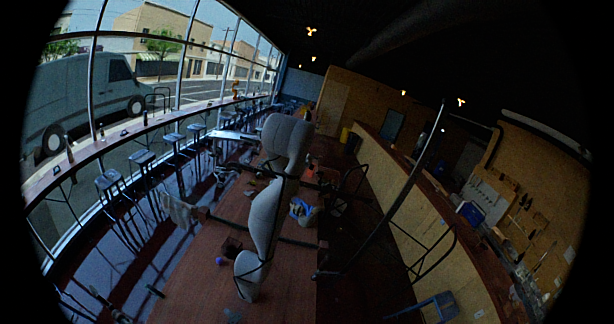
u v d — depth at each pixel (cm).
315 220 107.8
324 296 147.2
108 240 90.5
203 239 72.0
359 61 448.0
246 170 140.2
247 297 49.3
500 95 245.3
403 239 233.0
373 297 151.7
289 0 309.3
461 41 191.8
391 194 314.6
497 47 93.1
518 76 122.8
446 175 817.7
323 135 733.4
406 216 247.1
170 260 123.9
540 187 90.7
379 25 324.8
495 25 80.2
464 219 157.1
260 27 419.6
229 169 140.5
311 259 82.3
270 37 536.2
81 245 52.9
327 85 669.6
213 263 62.8
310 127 33.8
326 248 85.7
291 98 992.0
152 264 107.7
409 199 253.7
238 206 102.3
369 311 133.8
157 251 123.6
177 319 32.3
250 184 125.7
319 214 274.1
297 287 65.4
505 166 192.1
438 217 176.9
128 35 80.1
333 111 710.7
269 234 37.2
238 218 93.6
